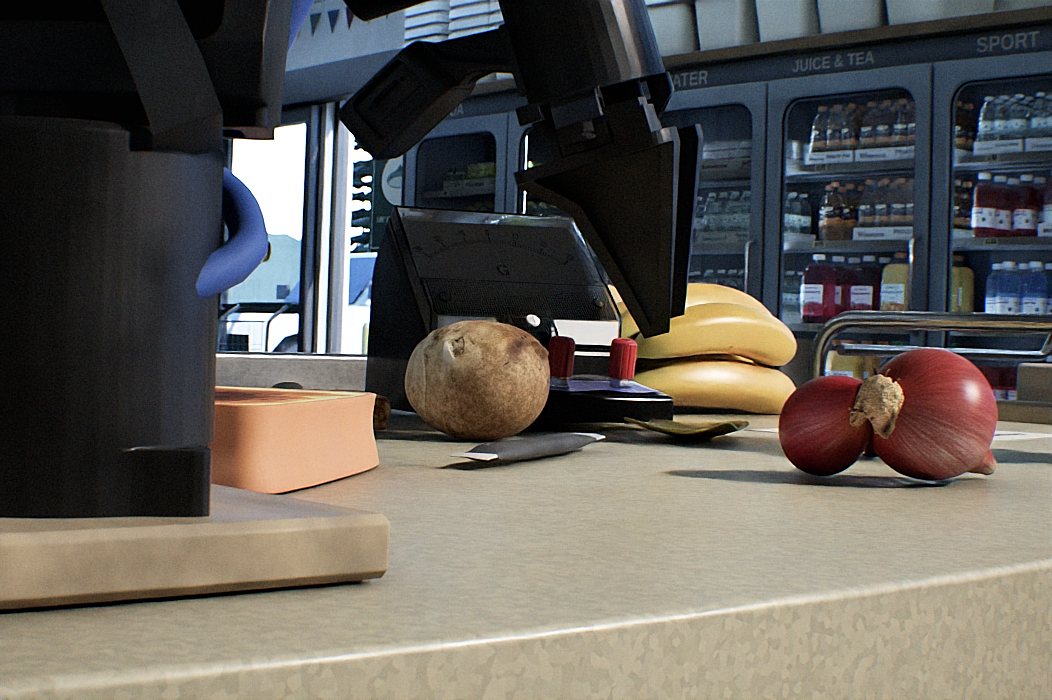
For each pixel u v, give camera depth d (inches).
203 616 8.76
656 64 25.29
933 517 15.16
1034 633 12.08
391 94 25.81
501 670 8.68
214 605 9.13
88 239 9.23
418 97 25.68
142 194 9.44
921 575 11.24
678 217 27.15
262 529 9.52
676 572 11.13
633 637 9.30
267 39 9.78
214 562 9.29
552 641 8.91
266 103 9.91
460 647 8.50
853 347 42.28
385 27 354.75
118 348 9.37
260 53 9.58
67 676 7.11
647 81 25.61
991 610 11.68
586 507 15.25
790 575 11.12
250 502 10.51
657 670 9.44
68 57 9.51
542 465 20.05
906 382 18.35
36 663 7.30
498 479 17.90
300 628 8.55
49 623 8.31
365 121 25.84
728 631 9.82
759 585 10.62
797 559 11.96
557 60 24.88
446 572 10.79
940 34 218.18
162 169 9.55
